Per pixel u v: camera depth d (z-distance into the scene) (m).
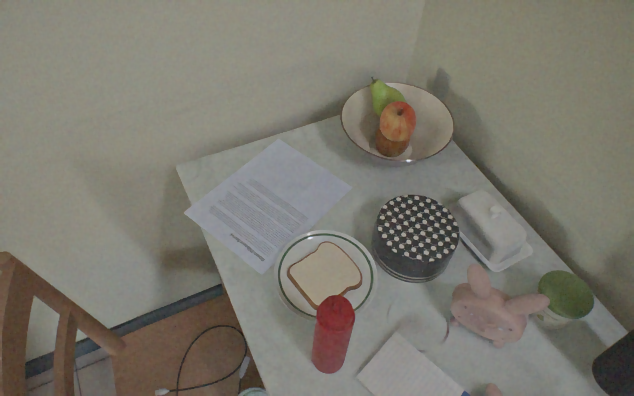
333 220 1.004
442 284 0.925
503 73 0.992
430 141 1.094
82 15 0.830
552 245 1.025
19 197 1.040
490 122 1.070
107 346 1.069
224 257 0.941
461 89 1.122
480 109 1.086
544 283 0.851
